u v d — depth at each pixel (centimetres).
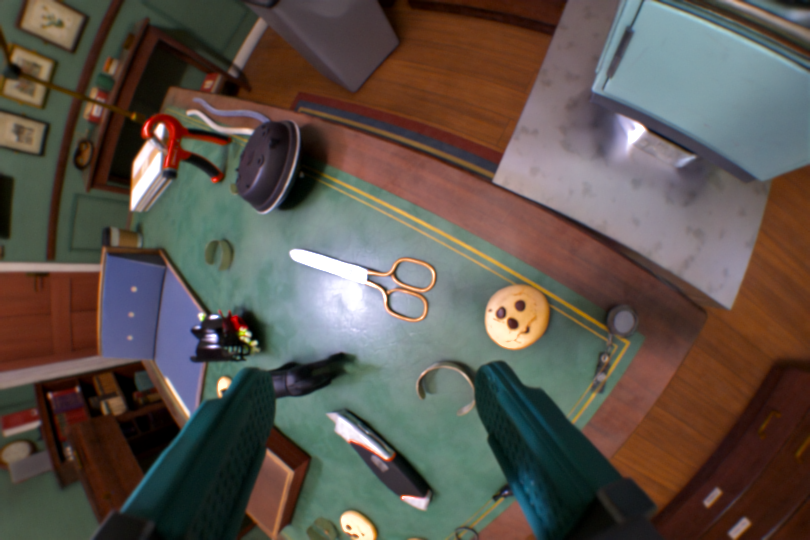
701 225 26.1
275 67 139.2
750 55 9.1
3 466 61.9
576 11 29.8
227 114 40.1
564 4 63.6
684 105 17.3
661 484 72.6
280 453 33.1
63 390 111.1
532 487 6.5
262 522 35.1
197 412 6.5
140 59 81.4
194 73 127.8
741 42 8.9
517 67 91.3
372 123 114.0
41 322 103.3
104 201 117.4
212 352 31.8
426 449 28.7
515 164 35.3
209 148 43.0
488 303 25.6
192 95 47.9
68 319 121.8
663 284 20.2
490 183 26.1
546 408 7.6
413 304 28.9
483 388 10.8
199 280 43.6
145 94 109.1
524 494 6.7
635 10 12.5
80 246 113.0
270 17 71.7
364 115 115.5
